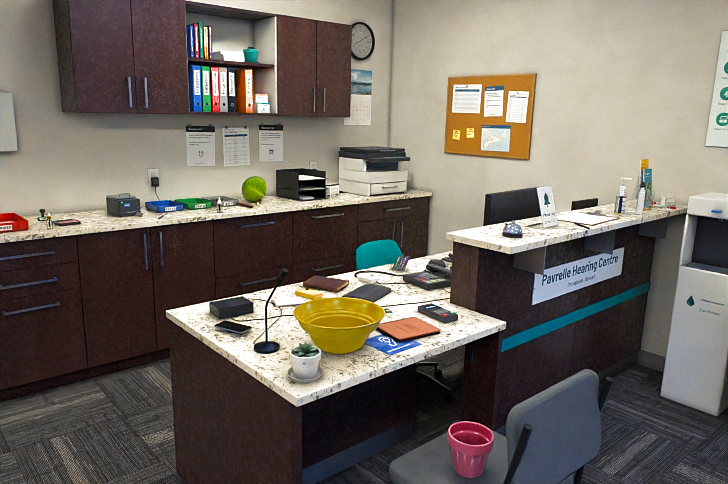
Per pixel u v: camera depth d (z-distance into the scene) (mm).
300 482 1768
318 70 4197
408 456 1885
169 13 3430
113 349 3338
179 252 3498
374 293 2571
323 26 4157
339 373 1821
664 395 3265
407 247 4821
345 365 1880
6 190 3323
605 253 3115
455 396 3237
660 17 3364
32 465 2531
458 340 2122
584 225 2679
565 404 1593
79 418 2922
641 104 3506
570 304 2972
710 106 3225
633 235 3321
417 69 4850
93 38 3185
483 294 2449
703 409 3115
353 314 2123
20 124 3310
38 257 2991
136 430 2824
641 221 2933
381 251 3315
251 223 3792
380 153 4571
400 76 5010
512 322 2639
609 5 3577
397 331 2141
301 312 2050
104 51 3234
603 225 2690
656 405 3185
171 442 2729
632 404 3191
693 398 3147
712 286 3005
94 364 3281
